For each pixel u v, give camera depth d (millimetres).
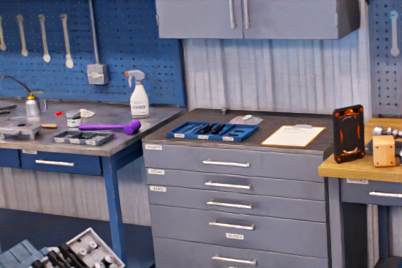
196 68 4481
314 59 4147
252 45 4289
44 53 4843
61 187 5139
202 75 4477
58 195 5160
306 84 4221
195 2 4008
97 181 5000
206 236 4051
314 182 3710
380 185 3393
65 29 4728
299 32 3813
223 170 3903
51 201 5206
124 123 4342
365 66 4058
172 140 3989
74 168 4085
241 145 3828
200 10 4008
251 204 3878
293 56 4212
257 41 4277
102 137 4096
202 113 4400
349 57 4082
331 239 3563
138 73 4354
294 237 3834
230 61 4379
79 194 5091
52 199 5200
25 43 4885
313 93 4220
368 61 4023
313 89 4214
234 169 3875
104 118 4471
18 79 4985
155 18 4447
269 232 3886
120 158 4135
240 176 3871
